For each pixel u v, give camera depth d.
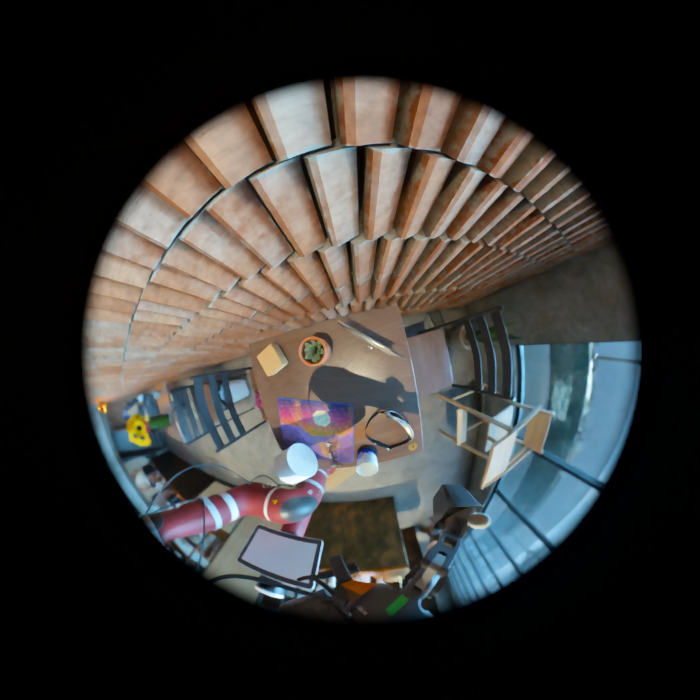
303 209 0.126
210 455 1.149
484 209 0.116
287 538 0.132
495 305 0.787
